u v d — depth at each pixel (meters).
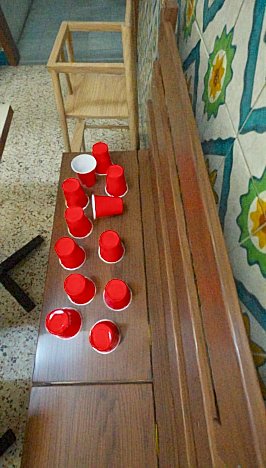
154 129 0.704
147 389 0.596
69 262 0.700
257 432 0.192
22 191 1.445
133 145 1.013
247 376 0.210
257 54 0.251
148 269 0.742
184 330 0.385
